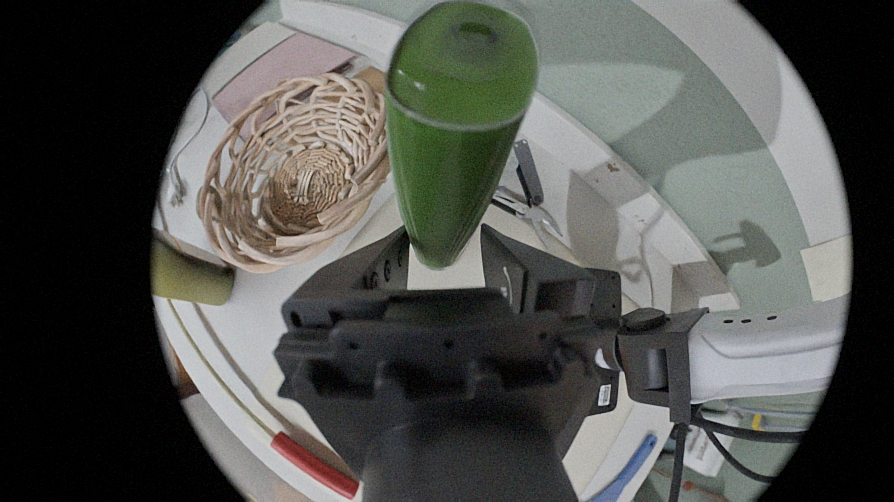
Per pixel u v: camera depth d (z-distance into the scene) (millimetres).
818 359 53
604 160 304
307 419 187
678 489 96
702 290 371
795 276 219
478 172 63
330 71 261
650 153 277
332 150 245
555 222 326
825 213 129
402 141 53
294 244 155
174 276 91
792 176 149
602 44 195
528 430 50
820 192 123
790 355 72
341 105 219
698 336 134
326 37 295
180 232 161
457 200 73
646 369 169
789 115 109
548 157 350
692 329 142
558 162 354
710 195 260
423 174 61
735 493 531
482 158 58
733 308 343
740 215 244
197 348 134
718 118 179
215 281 153
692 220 312
